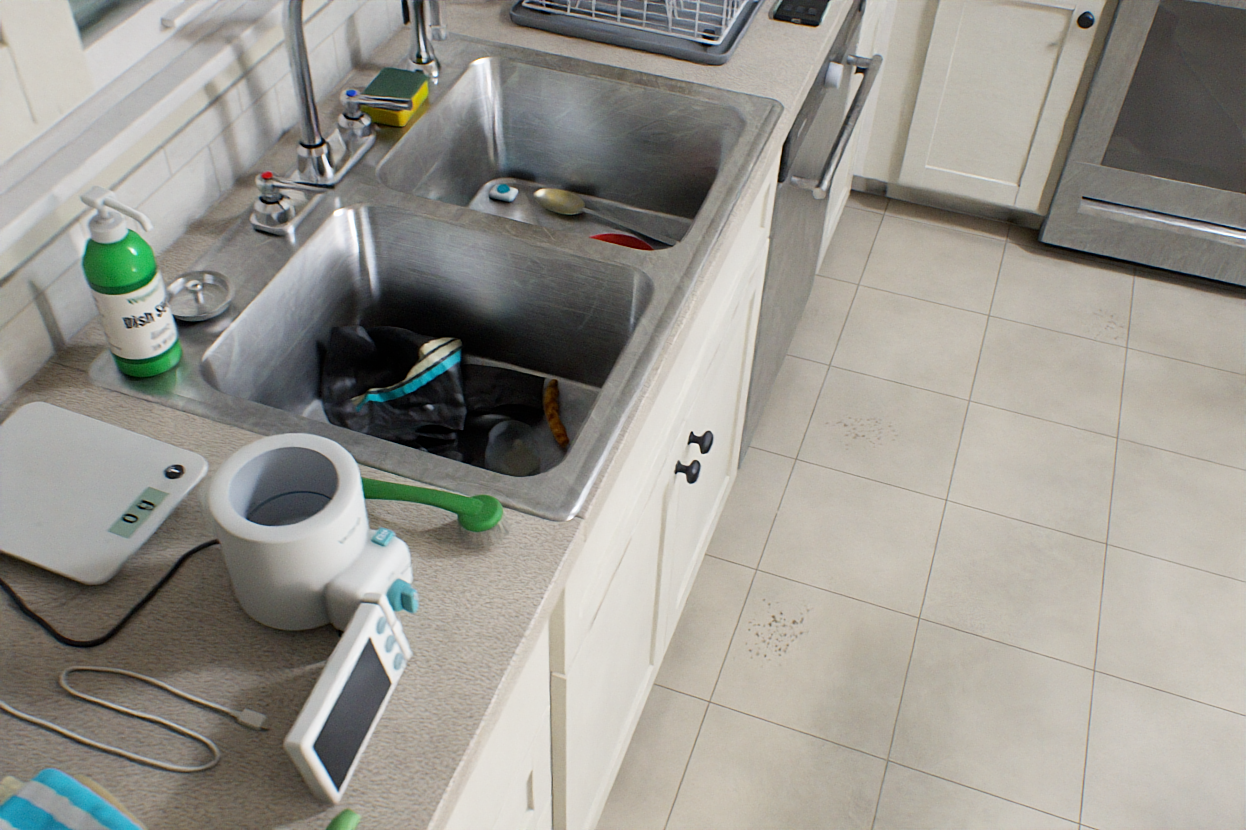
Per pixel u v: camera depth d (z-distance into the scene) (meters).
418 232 1.555
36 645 1.075
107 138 1.293
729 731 2.069
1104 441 2.581
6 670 1.057
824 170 1.993
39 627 1.089
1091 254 3.031
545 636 1.202
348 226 1.557
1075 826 1.967
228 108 1.522
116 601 1.110
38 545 1.131
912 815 1.971
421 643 1.086
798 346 2.770
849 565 2.328
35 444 1.220
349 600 1.039
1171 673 2.177
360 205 1.550
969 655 2.191
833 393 2.663
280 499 1.109
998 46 2.735
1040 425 2.610
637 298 1.493
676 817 1.957
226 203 1.545
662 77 1.787
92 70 1.337
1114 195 2.835
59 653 1.070
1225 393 2.695
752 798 1.984
